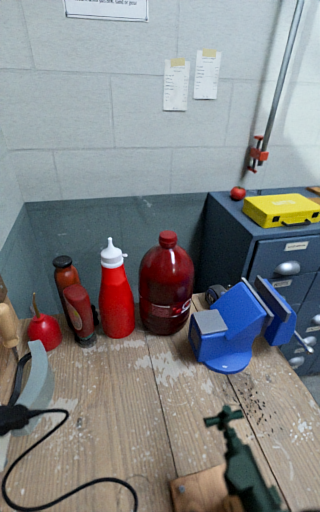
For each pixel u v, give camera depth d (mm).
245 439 465
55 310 1183
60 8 652
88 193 943
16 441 450
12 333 494
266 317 496
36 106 756
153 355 598
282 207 823
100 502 390
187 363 585
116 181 941
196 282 1337
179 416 493
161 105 832
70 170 882
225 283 998
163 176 973
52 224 979
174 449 448
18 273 765
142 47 735
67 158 858
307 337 1211
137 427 475
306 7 772
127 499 394
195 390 535
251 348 609
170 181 991
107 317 584
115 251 516
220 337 526
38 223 964
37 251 1000
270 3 746
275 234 790
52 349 599
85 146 849
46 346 584
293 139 1010
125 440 457
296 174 1108
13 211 786
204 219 1131
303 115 964
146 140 884
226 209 920
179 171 976
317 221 852
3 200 716
